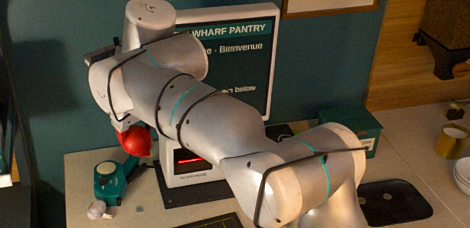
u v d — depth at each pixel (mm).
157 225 1530
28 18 1511
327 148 736
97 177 1624
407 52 1924
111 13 1565
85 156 1770
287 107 1938
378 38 1873
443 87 2065
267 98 1568
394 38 1874
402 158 1822
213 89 838
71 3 1519
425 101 2081
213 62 1448
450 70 1812
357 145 766
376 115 2025
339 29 1813
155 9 1043
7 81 1526
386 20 1823
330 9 1751
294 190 681
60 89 1654
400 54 1920
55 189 1857
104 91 943
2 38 1513
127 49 1073
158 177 1677
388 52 1901
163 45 999
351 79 1947
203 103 800
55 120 1709
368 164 1787
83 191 1635
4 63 1495
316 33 1796
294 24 1753
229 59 1457
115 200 1572
